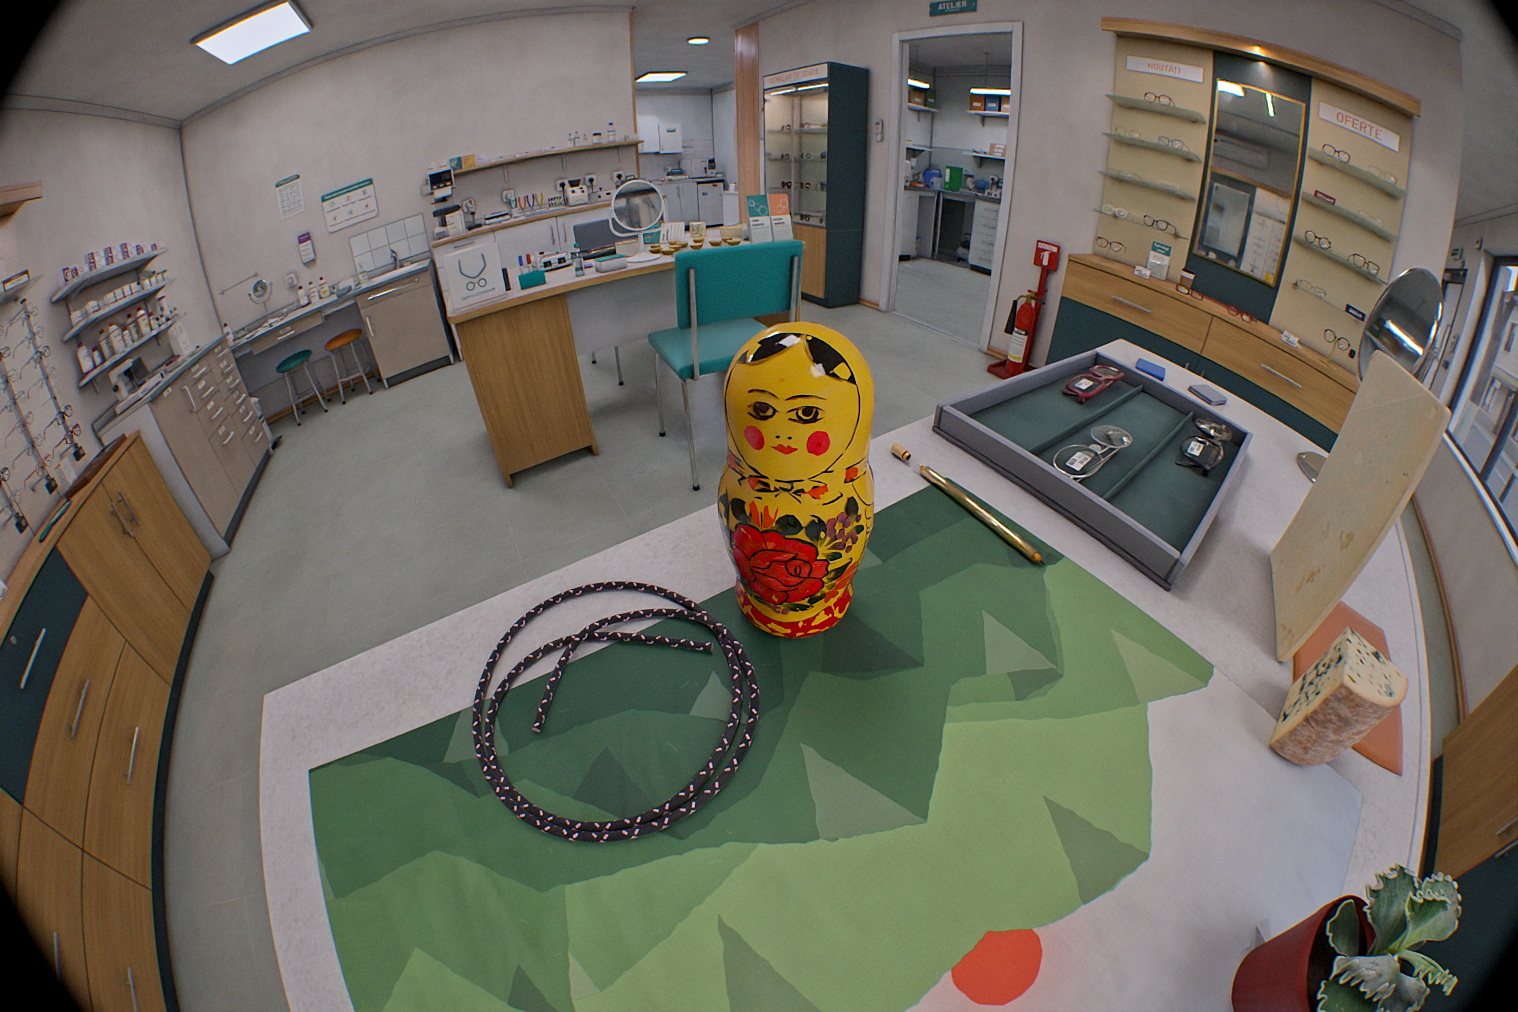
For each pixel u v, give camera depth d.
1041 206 2.172
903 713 0.226
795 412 0.175
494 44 2.197
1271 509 0.341
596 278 1.562
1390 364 0.141
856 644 0.261
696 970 0.129
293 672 1.018
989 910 0.142
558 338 1.628
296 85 1.447
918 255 5.598
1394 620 0.200
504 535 1.582
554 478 1.852
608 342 1.986
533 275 1.496
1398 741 0.120
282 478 1.903
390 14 1.396
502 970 0.115
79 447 0.512
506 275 1.490
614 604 0.284
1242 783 0.156
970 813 0.180
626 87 2.966
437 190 2.405
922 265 5.131
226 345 1.602
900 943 0.136
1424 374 0.187
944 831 0.175
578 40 2.519
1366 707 0.108
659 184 6.759
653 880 0.160
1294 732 0.148
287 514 1.651
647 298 1.983
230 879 0.436
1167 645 0.239
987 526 0.336
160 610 0.793
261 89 1.262
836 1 2.426
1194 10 0.897
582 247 2.368
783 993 0.121
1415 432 0.110
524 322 1.521
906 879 0.159
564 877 0.156
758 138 3.838
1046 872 0.151
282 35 0.899
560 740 0.210
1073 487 0.328
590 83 2.796
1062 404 0.484
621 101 3.019
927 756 0.206
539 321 1.552
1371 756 0.126
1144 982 0.095
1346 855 0.089
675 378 2.568
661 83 5.877
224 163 1.366
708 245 1.954
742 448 0.195
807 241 3.360
